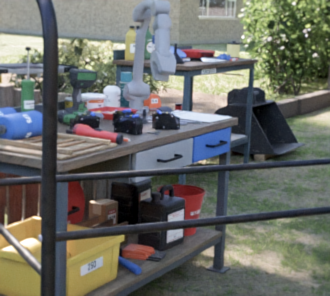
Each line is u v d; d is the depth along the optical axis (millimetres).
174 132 3133
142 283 3074
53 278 1506
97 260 2851
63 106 3508
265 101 6868
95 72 3190
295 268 3789
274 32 11677
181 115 3585
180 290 3444
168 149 3067
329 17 14066
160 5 3290
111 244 2906
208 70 5340
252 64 6002
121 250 3223
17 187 3492
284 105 8941
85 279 2800
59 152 2537
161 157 3025
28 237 3146
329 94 10318
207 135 3362
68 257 2957
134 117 3029
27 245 2978
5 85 4580
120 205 3695
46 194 1468
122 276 3026
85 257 2756
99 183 4081
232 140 5879
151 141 2939
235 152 6711
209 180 5632
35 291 2711
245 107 6523
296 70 11399
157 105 3769
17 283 2745
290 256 3984
